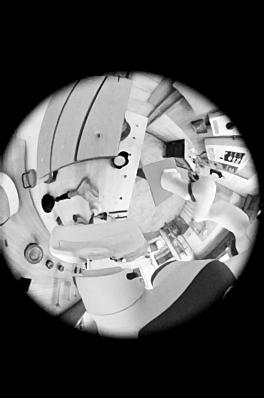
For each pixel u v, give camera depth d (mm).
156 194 465
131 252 95
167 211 1953
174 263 60
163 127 327
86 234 92
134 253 94
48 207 173
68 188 258
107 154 81
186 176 1423
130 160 276
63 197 228
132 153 257
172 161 343
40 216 111
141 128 161
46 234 128
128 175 316
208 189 82
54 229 61
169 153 837
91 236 93
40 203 116
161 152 975
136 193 1388
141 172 711
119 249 85
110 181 312
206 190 92
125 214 432
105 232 109
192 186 180
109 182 313
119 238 107
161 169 371
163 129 379
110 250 81
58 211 293
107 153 80
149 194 1467
